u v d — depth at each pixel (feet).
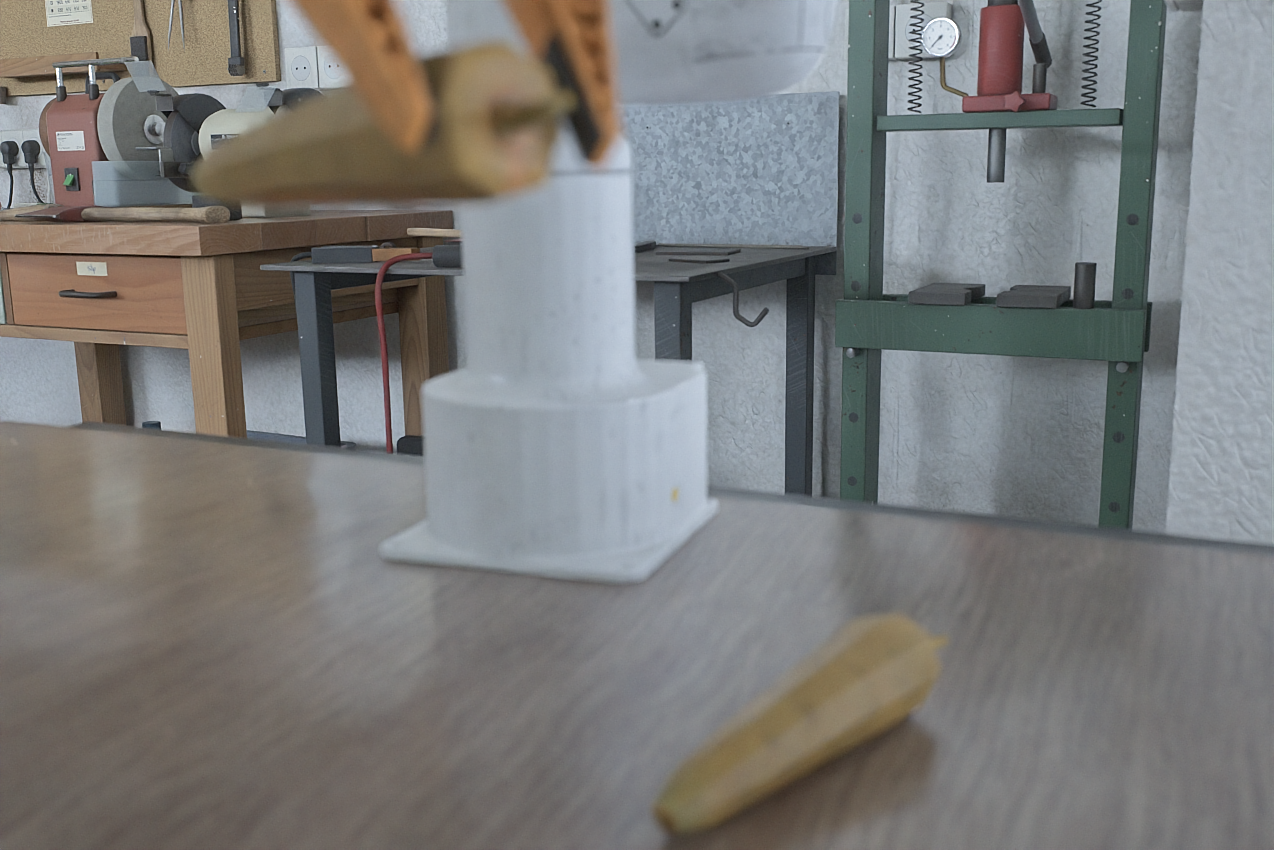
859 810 1.132
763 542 1.944
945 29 5.672
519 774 1.209
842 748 1.218
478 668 1.468
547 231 1.785
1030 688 1.389
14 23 9.644
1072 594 1.690
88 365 9.579
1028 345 5.713
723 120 7.226
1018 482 6.953
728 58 1.704
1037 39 5.456
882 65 5.988
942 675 1.428
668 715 1.334
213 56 8.839
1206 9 3.531
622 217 1.852
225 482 2.373
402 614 1.651
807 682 1.208
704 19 1.676
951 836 1.086
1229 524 3.756
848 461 6.280
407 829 1.110
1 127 10.010
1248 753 1.230
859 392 6.188
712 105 7.238
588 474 1.793
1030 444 6.886
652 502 1.865
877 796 1.157
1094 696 1.366
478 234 1.827
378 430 8.886
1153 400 6.562
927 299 5.838
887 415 7.215
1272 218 3.555
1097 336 5.573
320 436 6.472
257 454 2.607
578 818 1.125
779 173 7.136
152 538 2.013
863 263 6.058
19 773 1.225
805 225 7.126
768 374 7.493
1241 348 3.652
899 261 7.018
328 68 8.336
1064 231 6.602
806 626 1.587
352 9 0.753
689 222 7.437
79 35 9.368
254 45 8.660
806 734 1.165
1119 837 1.080
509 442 1.779
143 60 9.037
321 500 2.232
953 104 6.732
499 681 1.430
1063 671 1.435
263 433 8.621
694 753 1.247
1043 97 5.577
